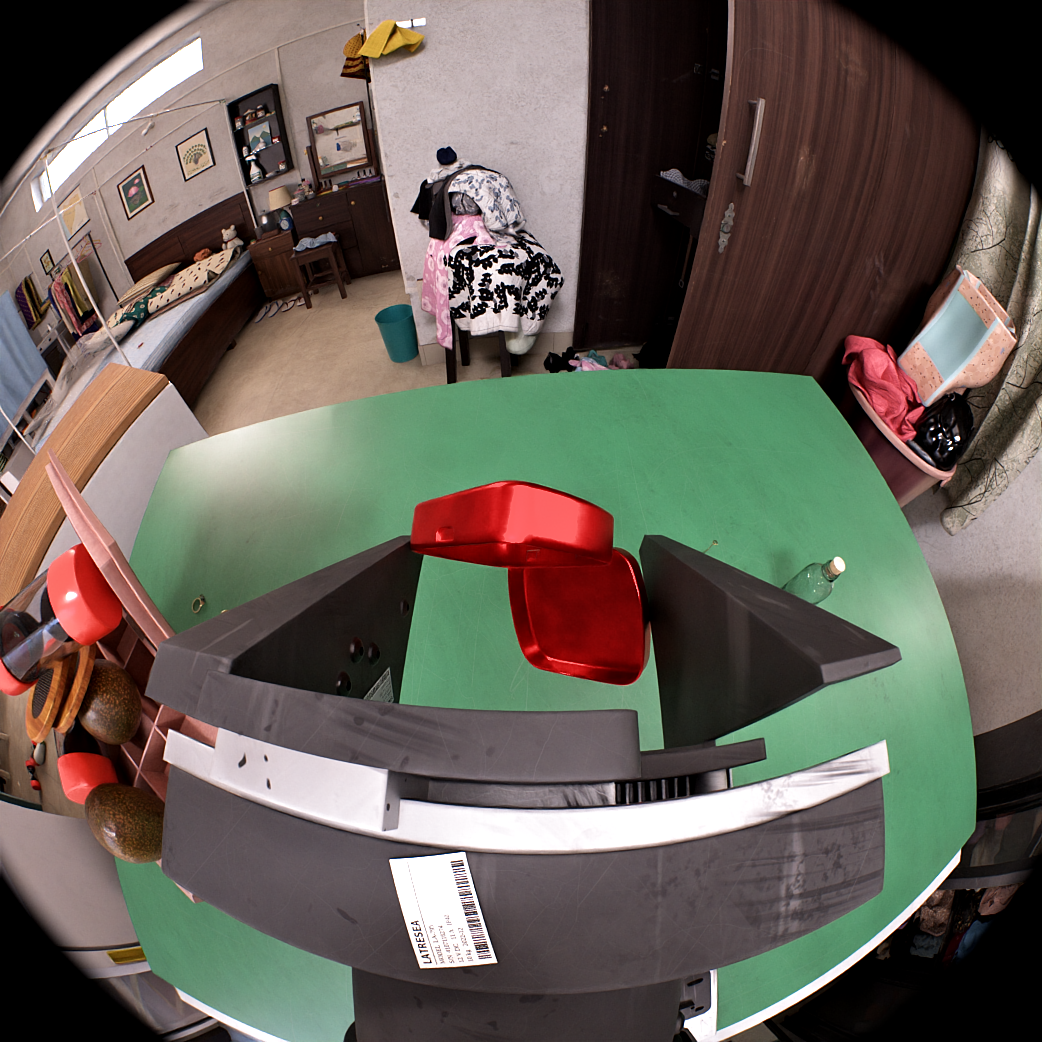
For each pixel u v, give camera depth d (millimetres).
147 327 1572
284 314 2209
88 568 159
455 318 1220
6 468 1025
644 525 428
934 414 503
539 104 768
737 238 520
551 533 95
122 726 172
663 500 445
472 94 715
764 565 397
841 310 639
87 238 1175
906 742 260
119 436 487
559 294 1491
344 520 439
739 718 59
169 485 485
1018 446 314
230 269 1877
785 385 575
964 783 191
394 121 763
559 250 1310
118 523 524
